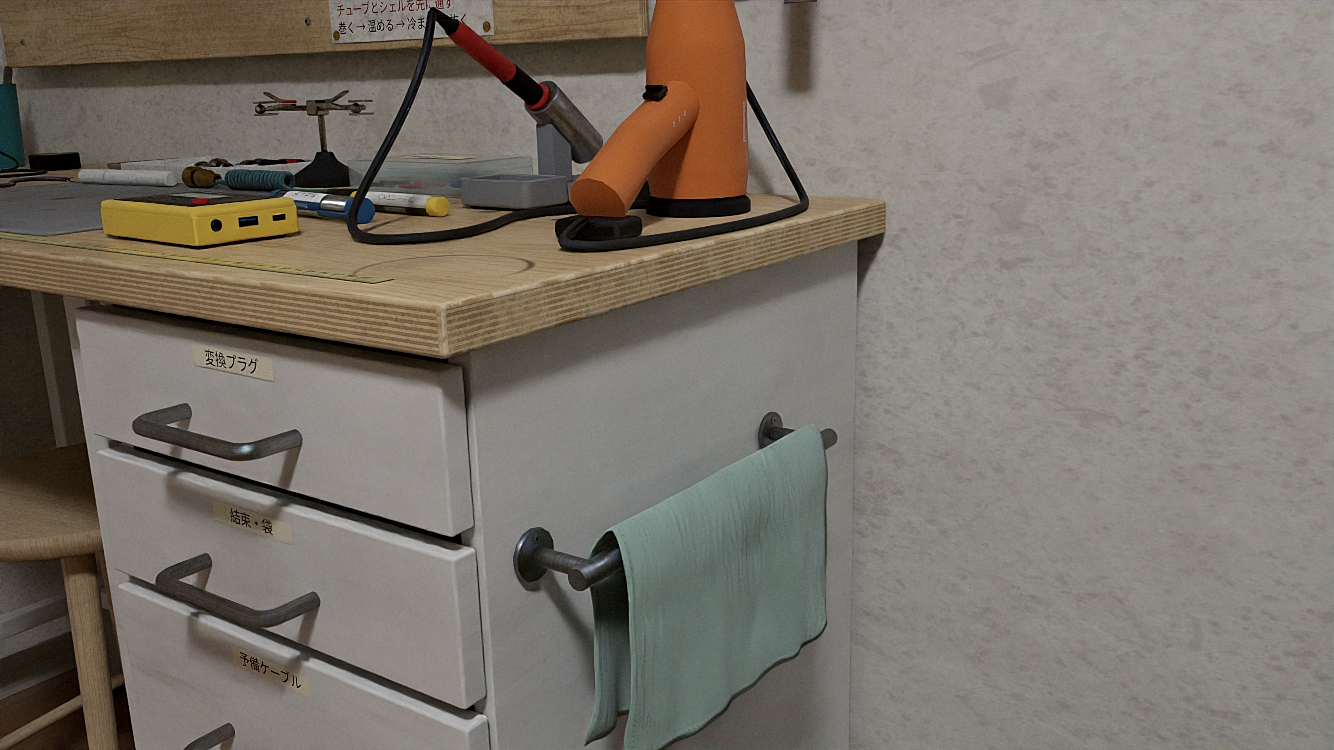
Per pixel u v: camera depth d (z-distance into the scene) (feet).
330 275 1.843
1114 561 2.636
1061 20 2.442
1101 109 2.435
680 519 1.964
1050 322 2.599
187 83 4.260
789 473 2.251
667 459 2.200
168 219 2.211
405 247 2.144
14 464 3.983
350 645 1.968
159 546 2.269
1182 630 2.582
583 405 1.966
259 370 1.941
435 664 1.844
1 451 5.194
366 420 1.807
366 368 1.779
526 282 1.747
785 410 2.565
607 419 2.027
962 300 2.708
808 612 2.338
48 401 5.339
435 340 1.616
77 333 2.387
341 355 1.813
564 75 3.239
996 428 2.730
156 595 2.352
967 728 2.957
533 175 2.802
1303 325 2.305
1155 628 2.616
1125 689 2.689
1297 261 2.286
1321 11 2.170
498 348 1.774
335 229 2.433
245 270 1.925
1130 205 2.444
